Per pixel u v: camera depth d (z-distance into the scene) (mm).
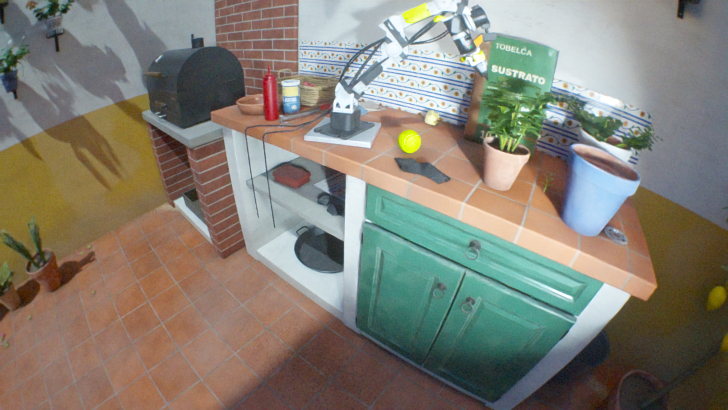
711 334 584
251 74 1762
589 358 951
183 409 841
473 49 716
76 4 950
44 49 905
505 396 844
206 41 1828
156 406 817
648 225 758
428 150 873
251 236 1527
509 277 645
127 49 1376
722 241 527
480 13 655
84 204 1469
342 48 1291
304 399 973
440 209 672
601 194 462
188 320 1221
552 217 592
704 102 474
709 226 565
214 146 1315
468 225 664
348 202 920
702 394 479
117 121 1516
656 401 564
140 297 1279
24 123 953
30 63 860
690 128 543
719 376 431
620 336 948
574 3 657
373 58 1220
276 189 1305
